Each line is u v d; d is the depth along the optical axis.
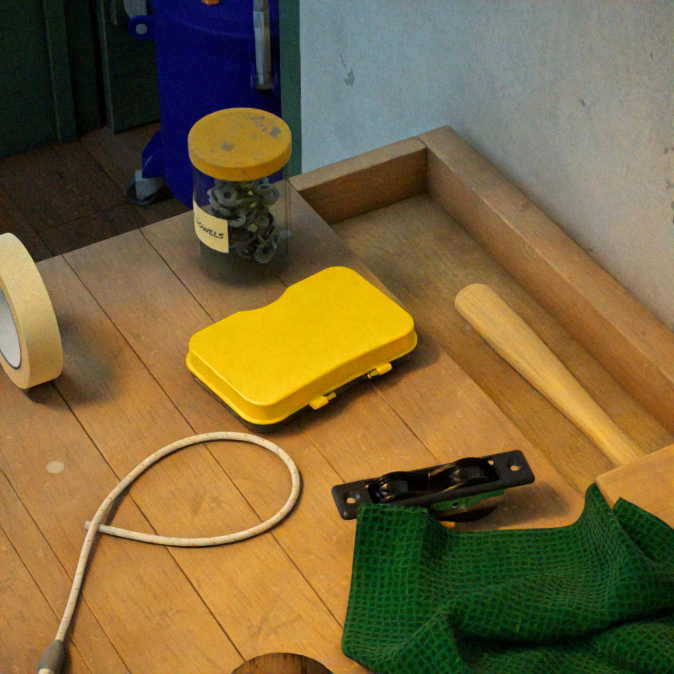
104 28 3.101
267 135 1.504
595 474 1.465
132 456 1.413
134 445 1.421
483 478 1.339
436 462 1.407
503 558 1.332
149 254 1.586
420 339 1.507
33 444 1.423
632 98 1.478
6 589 1.319
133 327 1.519
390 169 1.689
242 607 1.306
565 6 1.518
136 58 3.164
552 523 1.362
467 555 1.335
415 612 1.291
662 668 1.233
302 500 1.380
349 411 1.447
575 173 1.585
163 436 1.428
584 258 1.579
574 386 1.478
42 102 3.165
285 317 1.477
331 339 1.458
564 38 1.534
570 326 1.579
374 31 1.815
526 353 1.505
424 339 1.507
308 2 1.919
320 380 1.431
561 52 1.544
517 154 1.657
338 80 1.917
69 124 3.201
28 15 3.059
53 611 1.306
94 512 1.372
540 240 1.597
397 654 1.244
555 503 1.376
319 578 1.325
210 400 1.457
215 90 2.821
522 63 1.602
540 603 1.268
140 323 1.523
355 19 1.842
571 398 1.470
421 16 1.726
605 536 1.303
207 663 1.271
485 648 1.270
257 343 1.455
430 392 1.462
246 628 1.292
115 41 3.125
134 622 1.297
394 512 1.324
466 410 1.447
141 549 1.346
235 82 2.803
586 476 1.463
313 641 1.284
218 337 1.461
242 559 1.338
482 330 1.537
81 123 3.227
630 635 1.255
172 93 2.886
